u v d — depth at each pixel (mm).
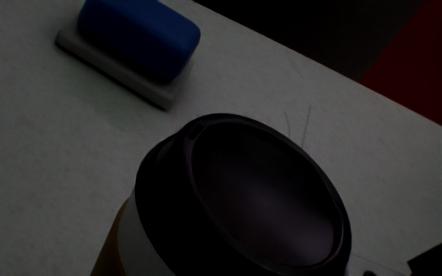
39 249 292
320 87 486
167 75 383
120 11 372
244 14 727
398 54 2458
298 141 432
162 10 389
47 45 380
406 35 2603
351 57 818
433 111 2302
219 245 186
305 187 222
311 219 214
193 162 202
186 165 197
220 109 416
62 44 381
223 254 186
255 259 188
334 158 438
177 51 376
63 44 381
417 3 825
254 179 212
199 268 189
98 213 321
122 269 210
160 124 382
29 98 347
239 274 187
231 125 220
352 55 815
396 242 412
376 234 408
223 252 186
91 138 350
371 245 399
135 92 389
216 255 187
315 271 197
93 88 375
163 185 197
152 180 202
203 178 200
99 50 381
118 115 370
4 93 341
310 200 219
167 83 390
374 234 407
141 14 377
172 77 385
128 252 207
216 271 188
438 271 53
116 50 382
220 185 202
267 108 439
